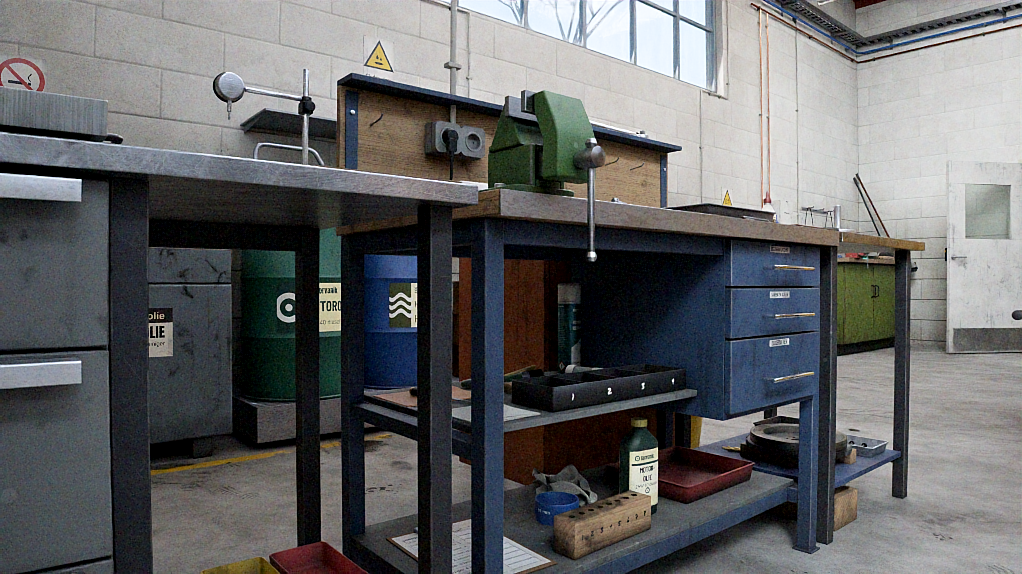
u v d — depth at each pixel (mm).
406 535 1433
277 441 3055
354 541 1418
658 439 2180
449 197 940
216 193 841
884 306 7258
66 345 659
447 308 987
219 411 2772
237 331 3392
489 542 1052
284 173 786
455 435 1139
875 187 8167
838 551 1777
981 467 2563
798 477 1801
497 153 1149
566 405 1288
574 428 2010
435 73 4174
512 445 2041
